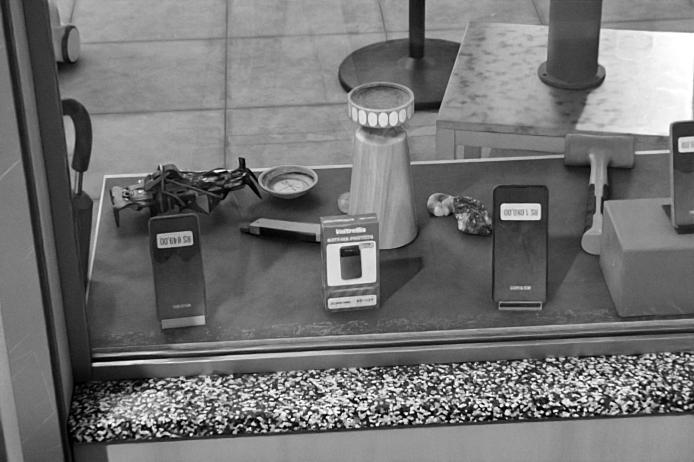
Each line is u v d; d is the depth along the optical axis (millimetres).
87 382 2142
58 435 2000
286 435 2105
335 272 2190
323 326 2193
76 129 2155
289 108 4059
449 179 2552
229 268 2329
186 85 4188
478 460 2146
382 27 4498
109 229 2433
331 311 2222
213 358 2141
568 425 2125
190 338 2173
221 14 4599
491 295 2253
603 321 2192
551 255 2345
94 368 2132
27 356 1936
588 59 2898
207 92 4149
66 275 2055
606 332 2181
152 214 2430
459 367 2156
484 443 2132
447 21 4527
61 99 2101
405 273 2308
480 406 2085
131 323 2208
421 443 2126
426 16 4561
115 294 2273
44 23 1876
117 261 2351
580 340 2163
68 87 4187
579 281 2282
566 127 2774
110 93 4152
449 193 2512
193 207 2440
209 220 2451
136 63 4313
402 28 4489
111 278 2311
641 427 2134
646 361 2161
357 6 4634
